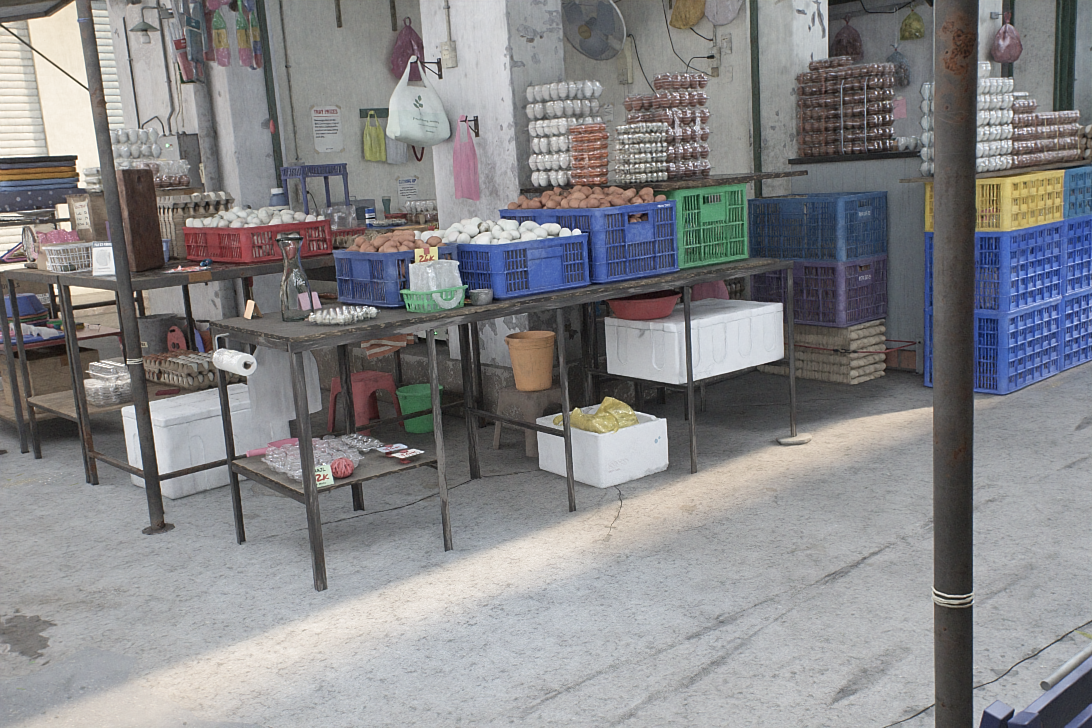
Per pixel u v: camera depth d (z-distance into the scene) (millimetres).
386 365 5862
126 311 3830
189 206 4921
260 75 6374
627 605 3034
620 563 3350
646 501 3930
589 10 6806
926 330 5358
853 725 2341
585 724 2415
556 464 4335
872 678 2538
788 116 6191
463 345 4271
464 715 2492
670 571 3259
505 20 4716
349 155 6978
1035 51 9040
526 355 4647
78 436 5623
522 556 3466
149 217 4477
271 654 2883
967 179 1323
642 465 4214
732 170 6588
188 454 4384
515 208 4269
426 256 3655
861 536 3443
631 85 7070
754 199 5789
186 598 3316
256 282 6475
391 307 3632
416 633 2947
